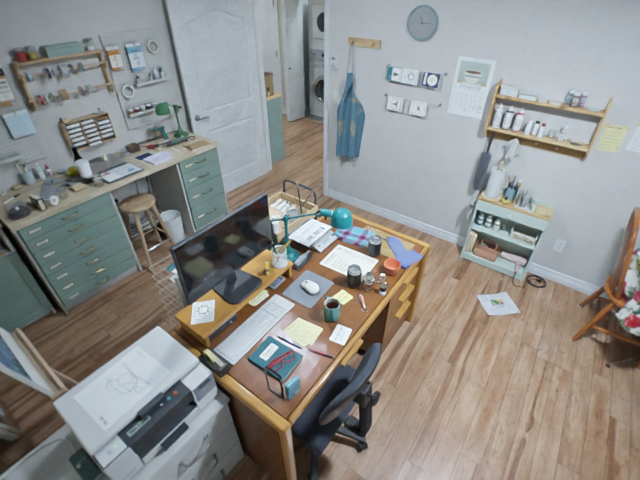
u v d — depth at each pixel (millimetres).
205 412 1428
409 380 2260
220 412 1485
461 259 3234
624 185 2381
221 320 1598
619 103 2185
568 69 2259
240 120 3918
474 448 1924
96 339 2487
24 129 2436
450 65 2679
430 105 2923
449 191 3203
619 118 2222
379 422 2043
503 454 1897
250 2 3438
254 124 4099
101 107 2853
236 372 1491
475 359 2385
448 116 2879
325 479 1802
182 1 2923
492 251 3116
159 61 3081
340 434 1912
